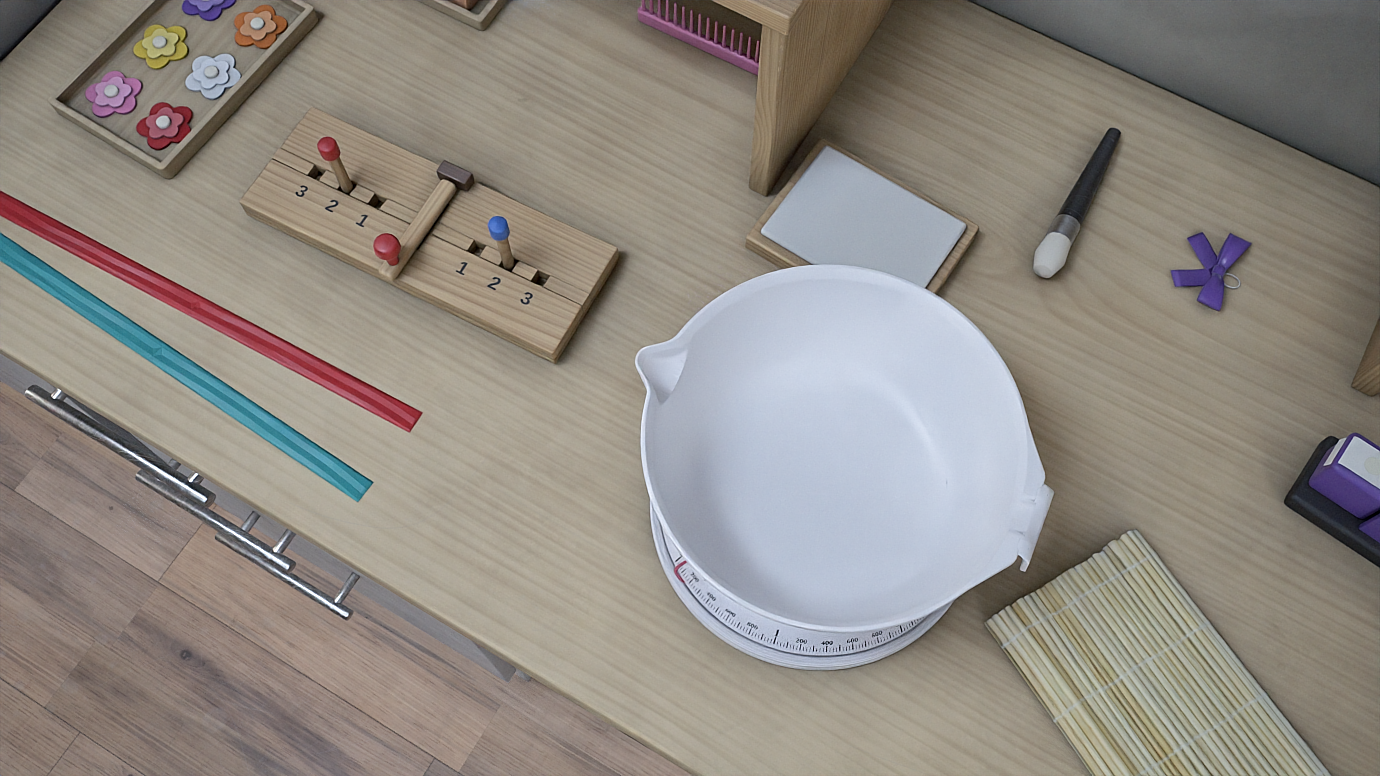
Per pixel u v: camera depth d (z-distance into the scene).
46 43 0.915
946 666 0.745
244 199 0.841
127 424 0.801
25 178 0.870
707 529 0.712
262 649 1.520
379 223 0.835
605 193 0.870
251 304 0.834
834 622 0.628
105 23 0.923
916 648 0.749
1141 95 0.905
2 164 0.875
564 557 0.768
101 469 1.607
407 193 0.844
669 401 0.696
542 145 0.884
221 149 0.881
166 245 0.851
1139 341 0.829
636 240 0.855
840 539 0.718
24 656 1.514
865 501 0.727
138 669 1.509
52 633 1.525
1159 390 0.815
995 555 0.639
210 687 1.501
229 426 0.800
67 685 1.501
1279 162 0.884
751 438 0.741
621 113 0.896
